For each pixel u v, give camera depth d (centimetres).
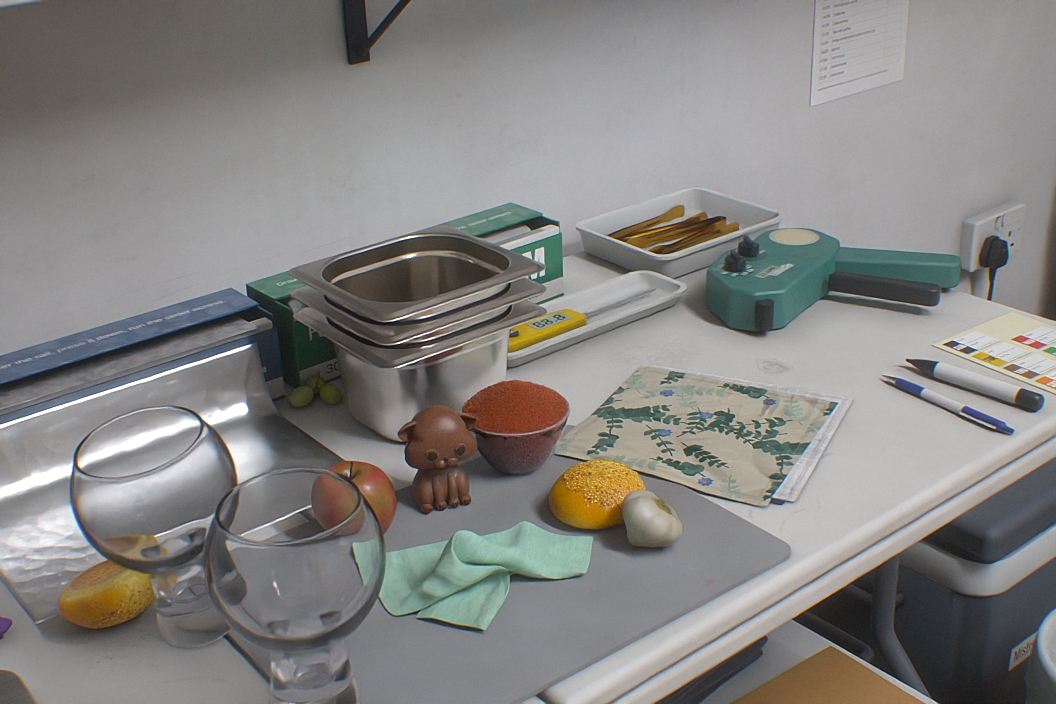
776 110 182.9
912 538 107.4
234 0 127.8
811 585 100.4
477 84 149.2
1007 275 235.9
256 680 89.1
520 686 86.8
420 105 145.1
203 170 131.1
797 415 119.0
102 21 120.3
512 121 154.0
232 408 122.3
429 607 94.1
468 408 110.0
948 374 123.6
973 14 205.5
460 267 125.3
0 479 110.7
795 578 98.3
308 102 136.2
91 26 119.8
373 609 95.0
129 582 92.3
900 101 200.3
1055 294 249.3
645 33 163.1
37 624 95.8
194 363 119.8
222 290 128.9
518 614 93.8
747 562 98.5
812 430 116.4
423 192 148.9
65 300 126.1
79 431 114.4
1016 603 168.7
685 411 120.6
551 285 145.5
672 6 164.6
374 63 139.8
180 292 133.5
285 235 139.2
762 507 106.1
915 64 199.9
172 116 127.3
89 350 117.3
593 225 159.2
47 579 100.9
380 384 114.8
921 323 136.8
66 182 122.7
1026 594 169.7
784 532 102.7
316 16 133.8
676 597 94.9
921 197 211.5
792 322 138.3
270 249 138.6
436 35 143.7
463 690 86.6
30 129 119.1
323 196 140.7
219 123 130.6
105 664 91.3
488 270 122.2
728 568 97.9
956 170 215.6
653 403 122.2
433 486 106.3
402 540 103.0
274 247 138.8
